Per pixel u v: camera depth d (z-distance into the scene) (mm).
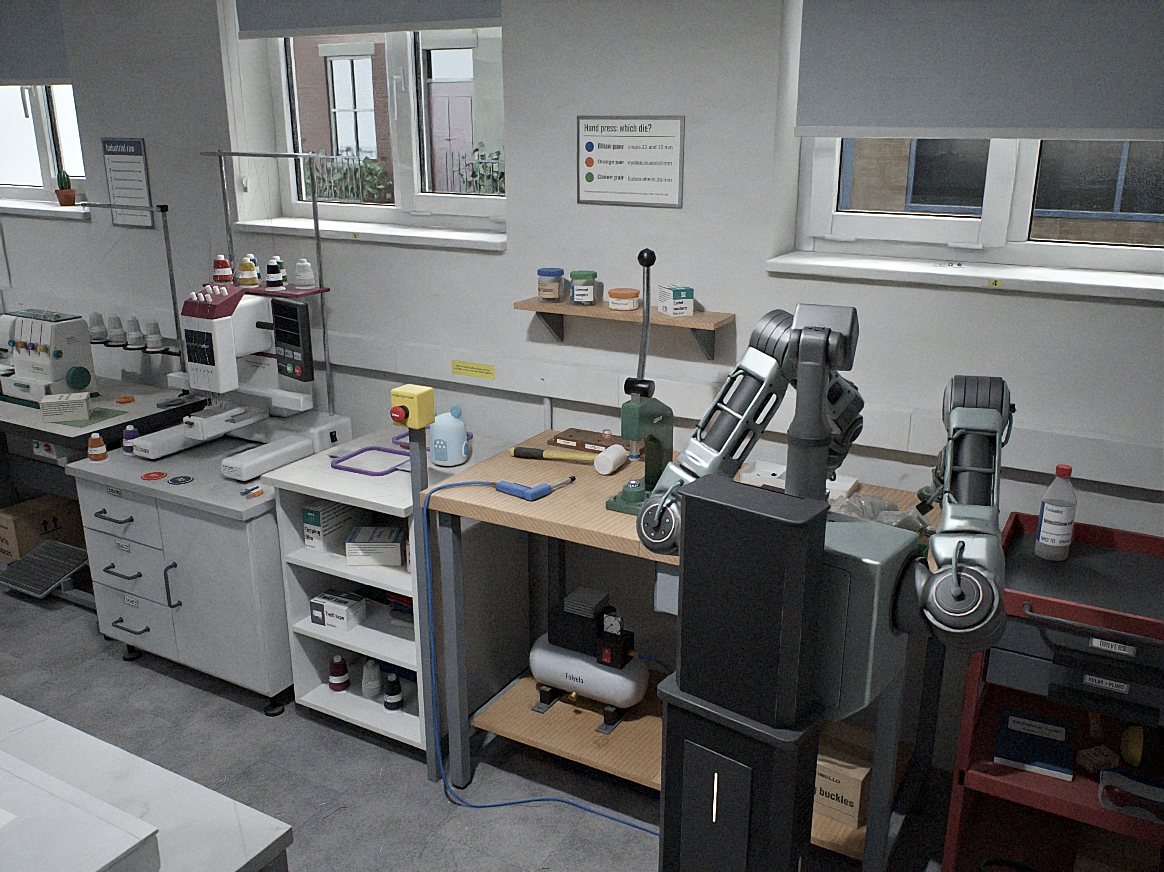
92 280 3943
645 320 2275
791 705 1401
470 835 2559
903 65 2343
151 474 3051
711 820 1502
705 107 2547
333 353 3343
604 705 2781
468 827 2588
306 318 2894
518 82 2790
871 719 2773
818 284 2524
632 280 2778
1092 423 2297
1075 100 2193
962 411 1576
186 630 3091
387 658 2760
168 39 3400
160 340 3621
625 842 2535
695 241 2656
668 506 1681
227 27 3305
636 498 2338
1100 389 2270
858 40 2377
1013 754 2134
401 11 2980
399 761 2852
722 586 1407
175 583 3055
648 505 1705
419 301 3167
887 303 2453
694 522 1411
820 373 1442
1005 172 2408
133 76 3530
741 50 2465
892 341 2471
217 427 3103
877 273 2416
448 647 2605
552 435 2905
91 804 1160
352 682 3085
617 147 2687
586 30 2650
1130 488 2293
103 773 1315
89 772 1317
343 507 2918
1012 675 1962
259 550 2868
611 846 2521
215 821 1225
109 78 3593
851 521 1519
